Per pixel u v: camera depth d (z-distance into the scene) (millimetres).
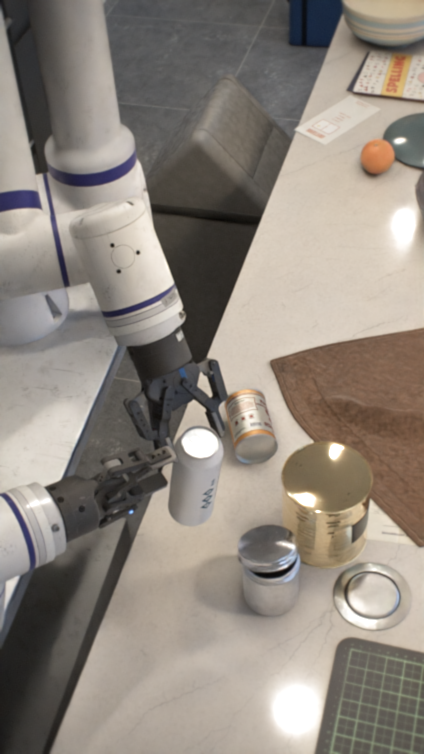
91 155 1620
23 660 2061
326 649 1387
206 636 1413
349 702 1327
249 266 1996
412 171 2198
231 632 1415
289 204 2137
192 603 1452
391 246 2015
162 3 4935
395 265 1972
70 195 1667
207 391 1756
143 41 4660
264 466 1627
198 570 1492
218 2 4906
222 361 1807
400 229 2053
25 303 1781
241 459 1622
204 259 2764
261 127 2700
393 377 1748
